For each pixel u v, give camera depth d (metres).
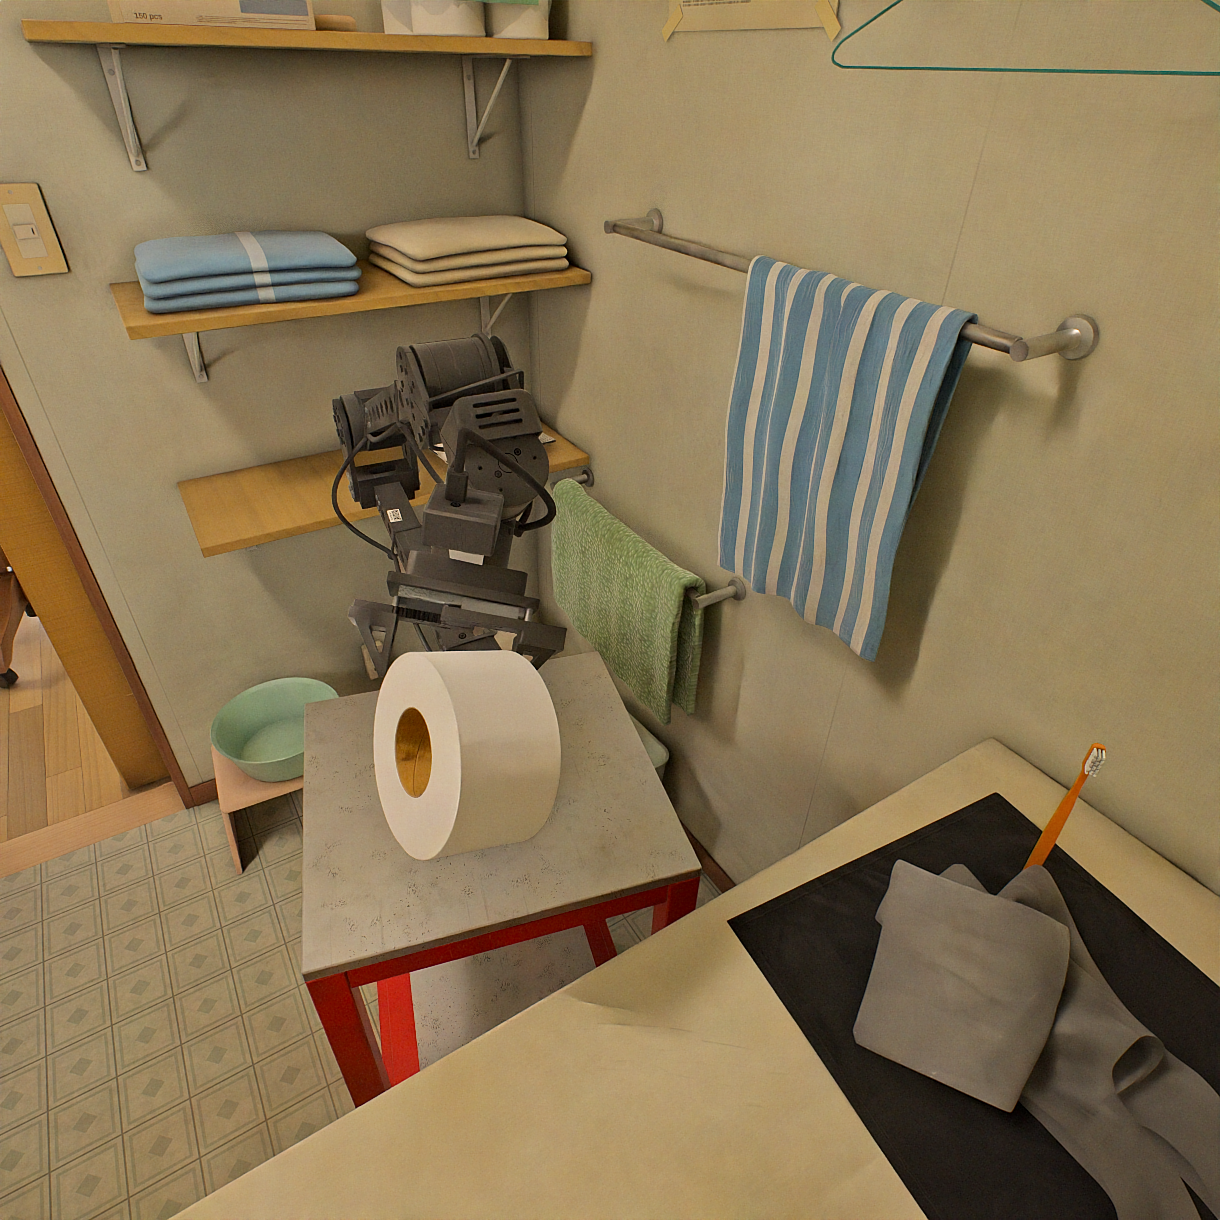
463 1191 0.525
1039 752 0.855
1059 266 0.688
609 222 1.104
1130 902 0.720
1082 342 0.682
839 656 1.088
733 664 1.324
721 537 1.085
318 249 1.116
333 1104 1.266
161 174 1.158
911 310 0.732
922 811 0.803
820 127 0.856
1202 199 0.587
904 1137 0.556
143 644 1.509
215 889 1.588
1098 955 0.674
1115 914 0.707
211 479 1.397
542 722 0.488
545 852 0.791
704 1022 0.621
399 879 0.762
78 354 1.216
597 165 1.231
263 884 1.600
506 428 0.493
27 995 1.402
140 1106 1.258
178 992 1.412
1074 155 0.651
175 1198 1.158
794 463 0.929
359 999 0.764
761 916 0.699
